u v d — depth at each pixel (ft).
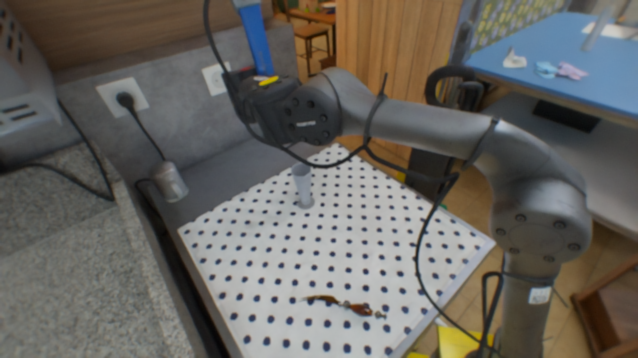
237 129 3.139
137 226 2.076
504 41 6.126
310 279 1.959
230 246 2.192
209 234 2.287
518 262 0.821
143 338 1.726
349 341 1.660
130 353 1.668
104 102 2.208
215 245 2.205
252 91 1.021
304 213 2.406
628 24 6.552
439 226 2.242
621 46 5.606
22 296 1.966
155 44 2.530
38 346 1.720
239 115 1.560
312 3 9.173
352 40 6.614
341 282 1.933
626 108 3.908
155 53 2.402
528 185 0.742
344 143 7.832
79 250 2.231
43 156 2.098
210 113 2.832
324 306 1.818
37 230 2.248
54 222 2.299
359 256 2.075
